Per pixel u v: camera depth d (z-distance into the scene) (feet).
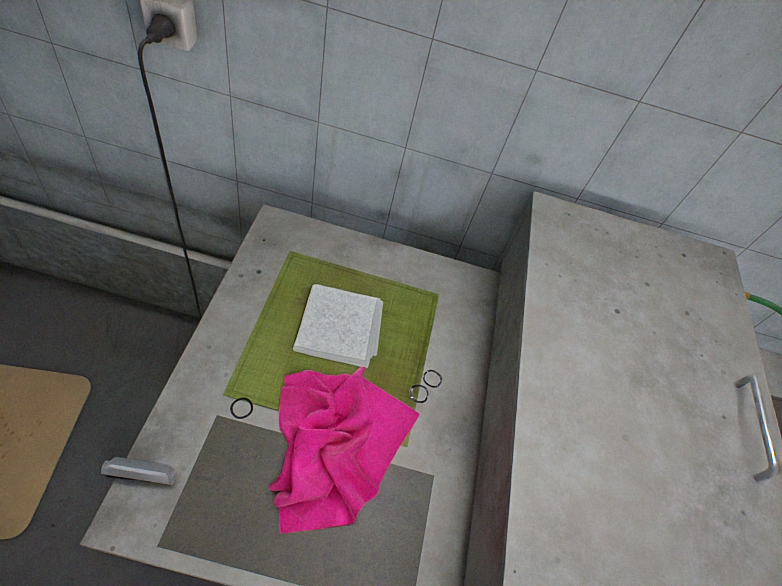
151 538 2.554
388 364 3.344
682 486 2.482
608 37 2.934
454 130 3.603
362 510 2.807
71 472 5.130
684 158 3.411
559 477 2.392
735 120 3.149
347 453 2.826
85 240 5.579
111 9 3.428
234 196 4.572
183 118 4.013
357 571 2.635
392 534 2.766
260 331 3.307
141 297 6.274
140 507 2.622
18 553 4.677
